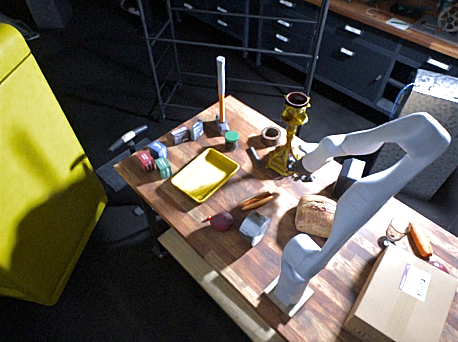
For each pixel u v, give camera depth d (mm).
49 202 1777
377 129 876
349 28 2509
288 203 1382
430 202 2388
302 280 952
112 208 2388
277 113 3026
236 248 1255
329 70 2892
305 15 2764
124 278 2056
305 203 1285
